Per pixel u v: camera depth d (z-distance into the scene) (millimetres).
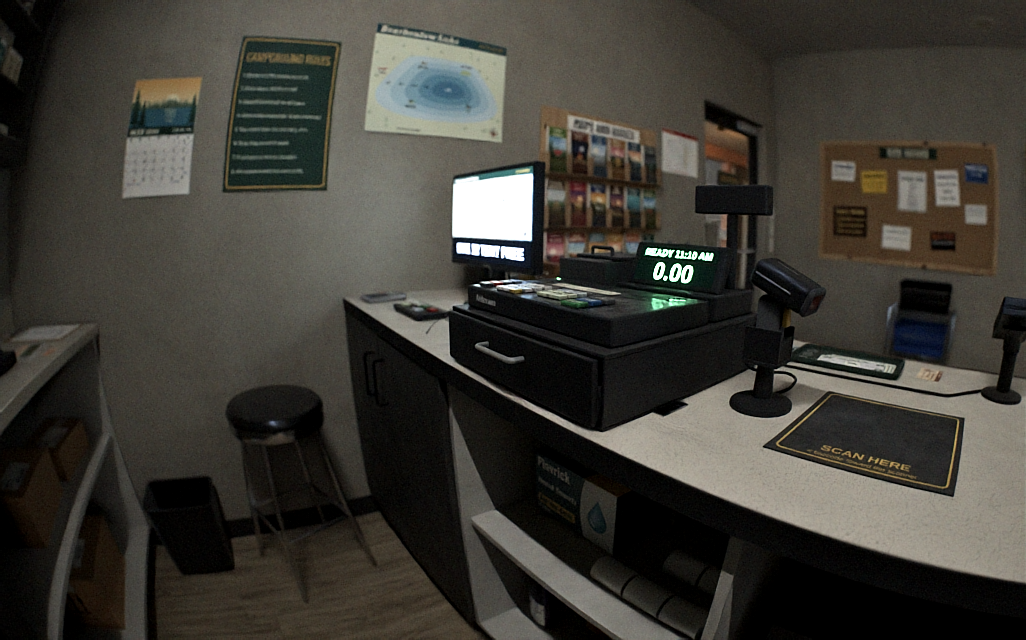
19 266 543
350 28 1369
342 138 1432
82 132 710
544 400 635
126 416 900
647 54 2440
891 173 2866
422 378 949
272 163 1264
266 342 1308
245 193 1215
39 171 582
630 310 640
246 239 1235
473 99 1763
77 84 643
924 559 246
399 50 1515
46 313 652
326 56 1327
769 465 465
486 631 945
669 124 2615
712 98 2911
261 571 1047
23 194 532
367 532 1453
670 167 2642
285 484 1346
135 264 942
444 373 847
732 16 2800
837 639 374
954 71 2315
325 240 1438
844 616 413
